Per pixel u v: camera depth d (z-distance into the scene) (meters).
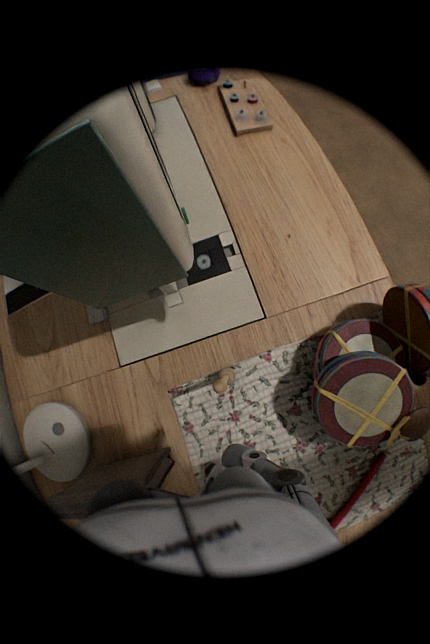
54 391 0.307
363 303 0.294
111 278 0.164
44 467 0.274
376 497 0.256
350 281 0.299
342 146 1.157
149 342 0.307
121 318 0.315
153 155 0.101
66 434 0.279
